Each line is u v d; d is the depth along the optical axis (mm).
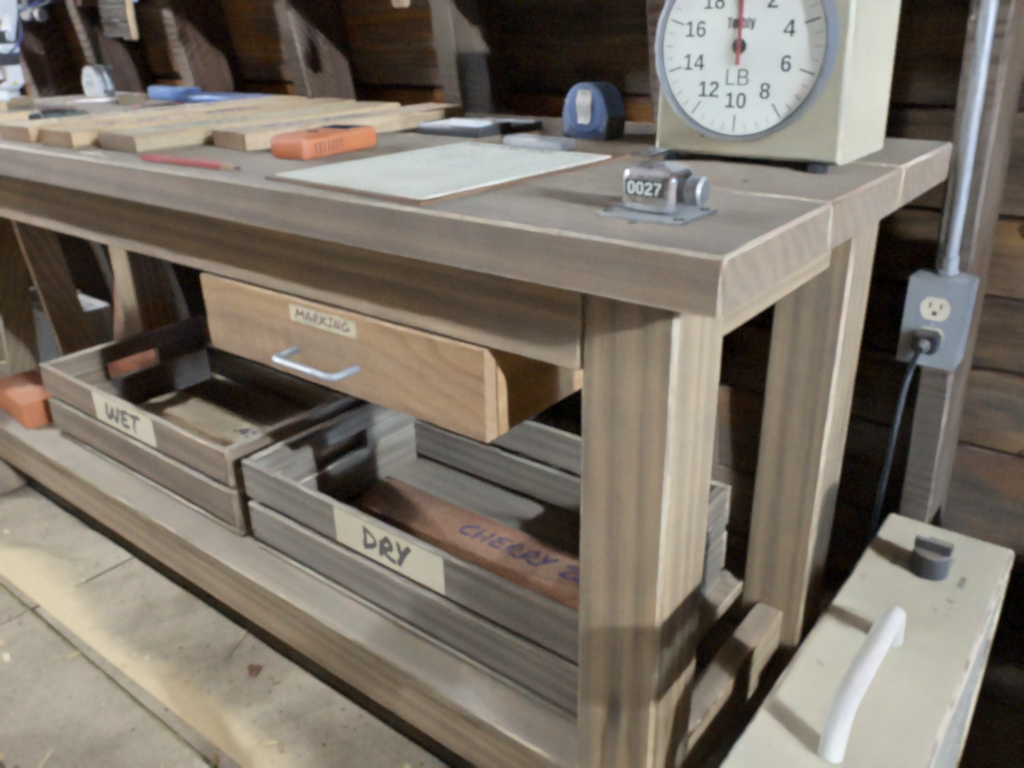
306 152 944
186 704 1316
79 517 1837
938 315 1042
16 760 1226
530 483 1384
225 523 1364
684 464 708
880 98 854
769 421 1095
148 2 2071
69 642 1464
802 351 1035
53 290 2216
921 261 1220
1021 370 1209
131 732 1271
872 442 1421
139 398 1797
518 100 1524
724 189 743
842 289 978
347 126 1020
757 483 1137
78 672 1392
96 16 2073
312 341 932
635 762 829
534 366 842
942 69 1083
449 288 772
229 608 1538
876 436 1410
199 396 1837
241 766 1209
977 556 749
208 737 1253
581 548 778
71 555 1702
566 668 939
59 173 1072
